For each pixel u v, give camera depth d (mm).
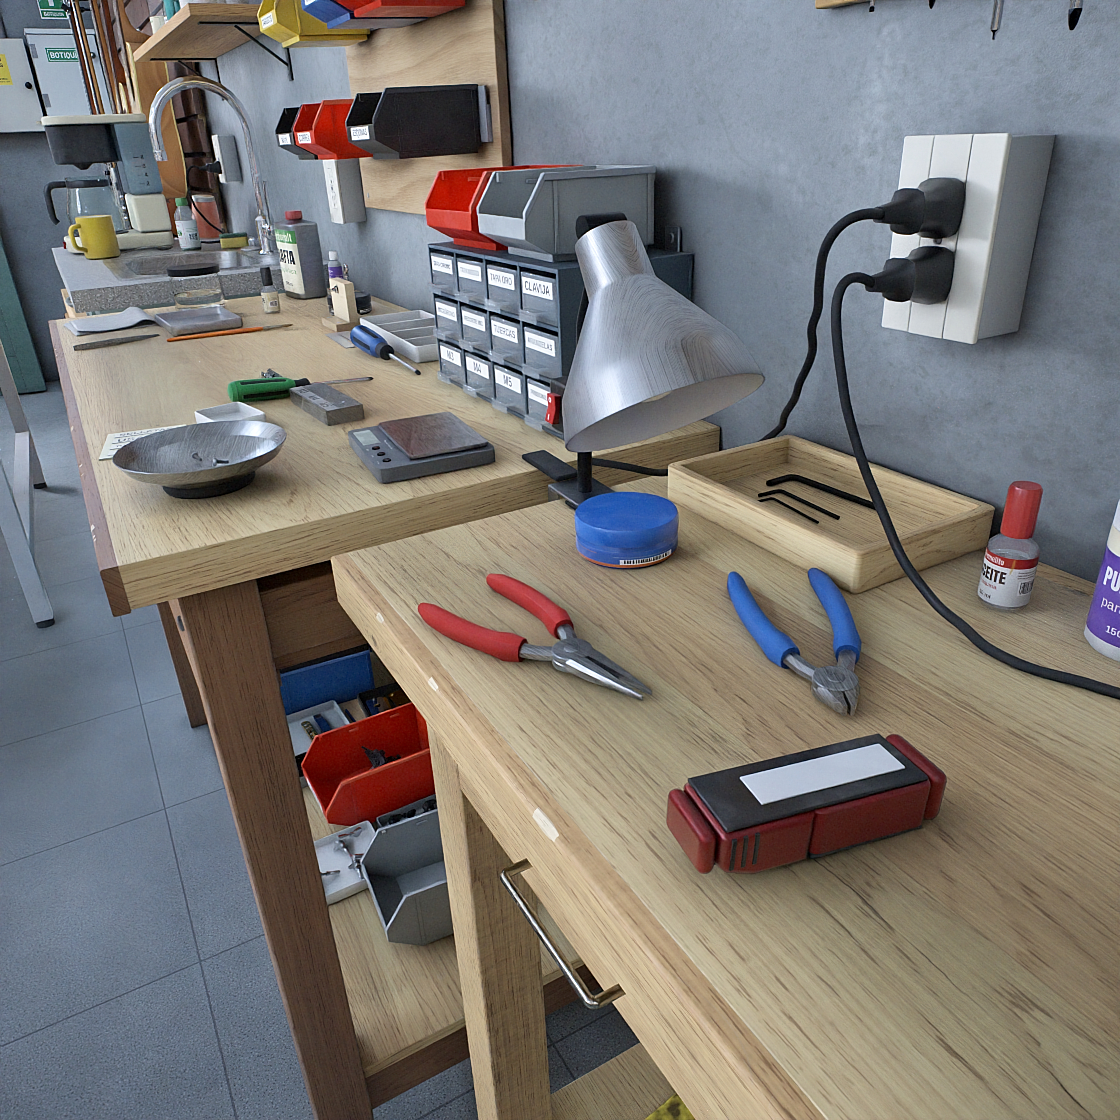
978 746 411
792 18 645
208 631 690
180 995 1285
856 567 539
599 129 890
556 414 658
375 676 1707
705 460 699
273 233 1919
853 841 351
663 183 823
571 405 558
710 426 838
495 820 592
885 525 530
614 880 347
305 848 815
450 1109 1117
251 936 1376
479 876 701
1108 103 476
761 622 496
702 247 797
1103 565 468
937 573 569
